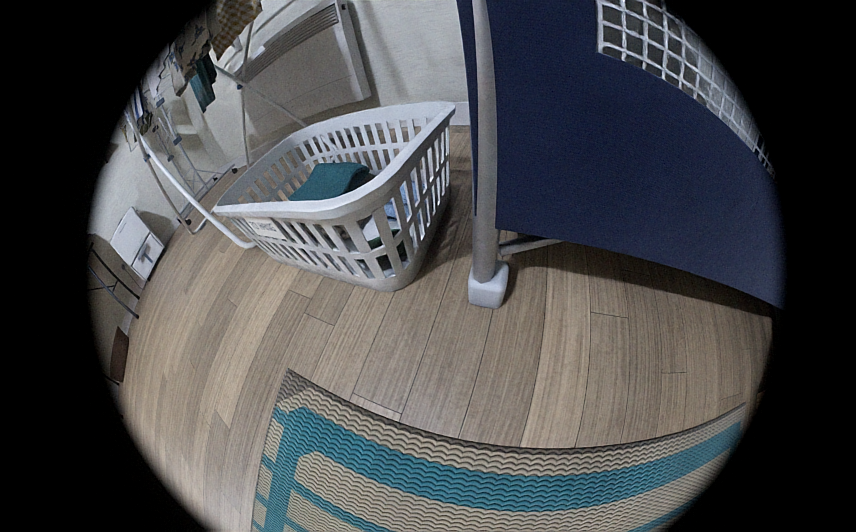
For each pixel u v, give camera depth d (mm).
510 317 272
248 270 403
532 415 197
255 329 307
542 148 106
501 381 228
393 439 197
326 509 131
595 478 123
